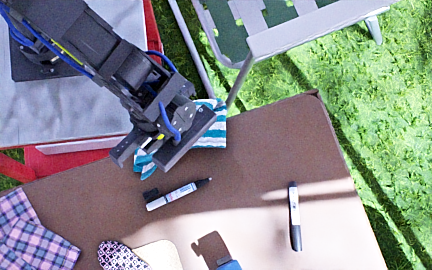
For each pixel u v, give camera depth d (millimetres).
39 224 1310
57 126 1342
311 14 1458
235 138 1343
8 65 1367
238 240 1304
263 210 1315
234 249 1301
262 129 1347
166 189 1324
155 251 1298
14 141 1337
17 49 1358
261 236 1306
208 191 1323
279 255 1299
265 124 1349
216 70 2088
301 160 1334
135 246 1303
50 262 1295
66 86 1358
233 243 1303
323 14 1458
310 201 1319
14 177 1713
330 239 1304
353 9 1459
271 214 1314
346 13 1458
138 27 1382
